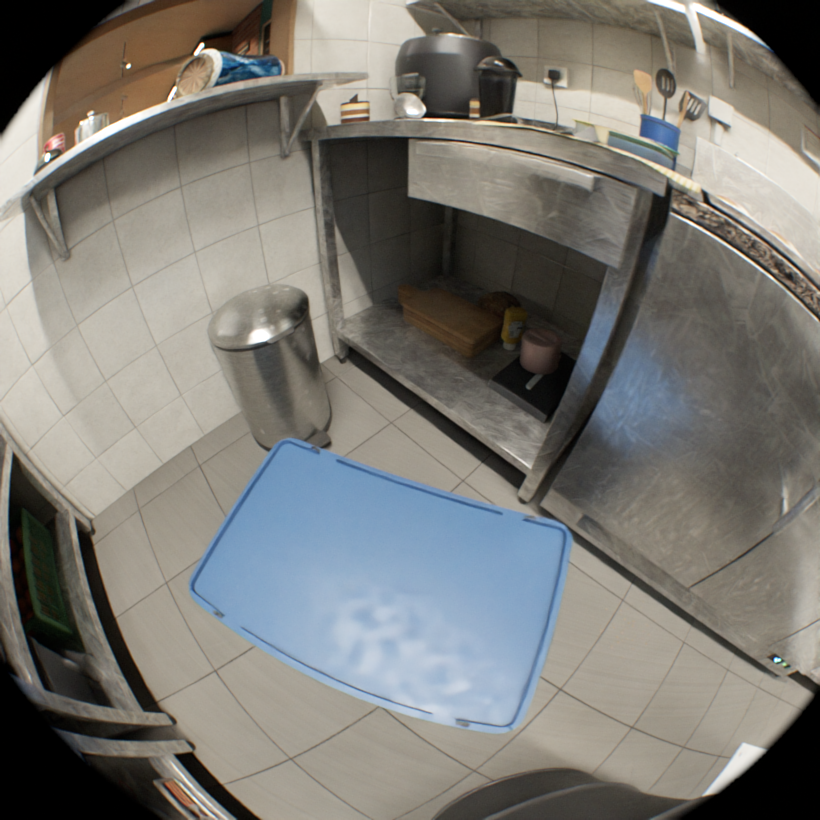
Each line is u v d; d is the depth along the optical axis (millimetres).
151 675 439
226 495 903
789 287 186
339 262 1119
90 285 502
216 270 800
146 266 621
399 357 1087
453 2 464
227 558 484
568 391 614
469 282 1502
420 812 280
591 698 501
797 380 217
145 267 620
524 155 397
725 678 380
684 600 574
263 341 728
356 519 561
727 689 341
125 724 178
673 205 272
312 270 1057
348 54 592
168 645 533
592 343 524
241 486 930
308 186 854
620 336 1090
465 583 485
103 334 598
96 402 651
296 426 957
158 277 667
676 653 527
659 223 593
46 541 445
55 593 349
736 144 371
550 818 128
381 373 1287
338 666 379
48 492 497
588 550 811
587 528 758
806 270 163
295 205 866
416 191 589
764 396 274
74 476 635
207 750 320
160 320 735
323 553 513
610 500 596
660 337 383
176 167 524
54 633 243
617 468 550
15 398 373
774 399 260
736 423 327
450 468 1010
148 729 282
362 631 424
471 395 979
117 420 737
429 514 572
